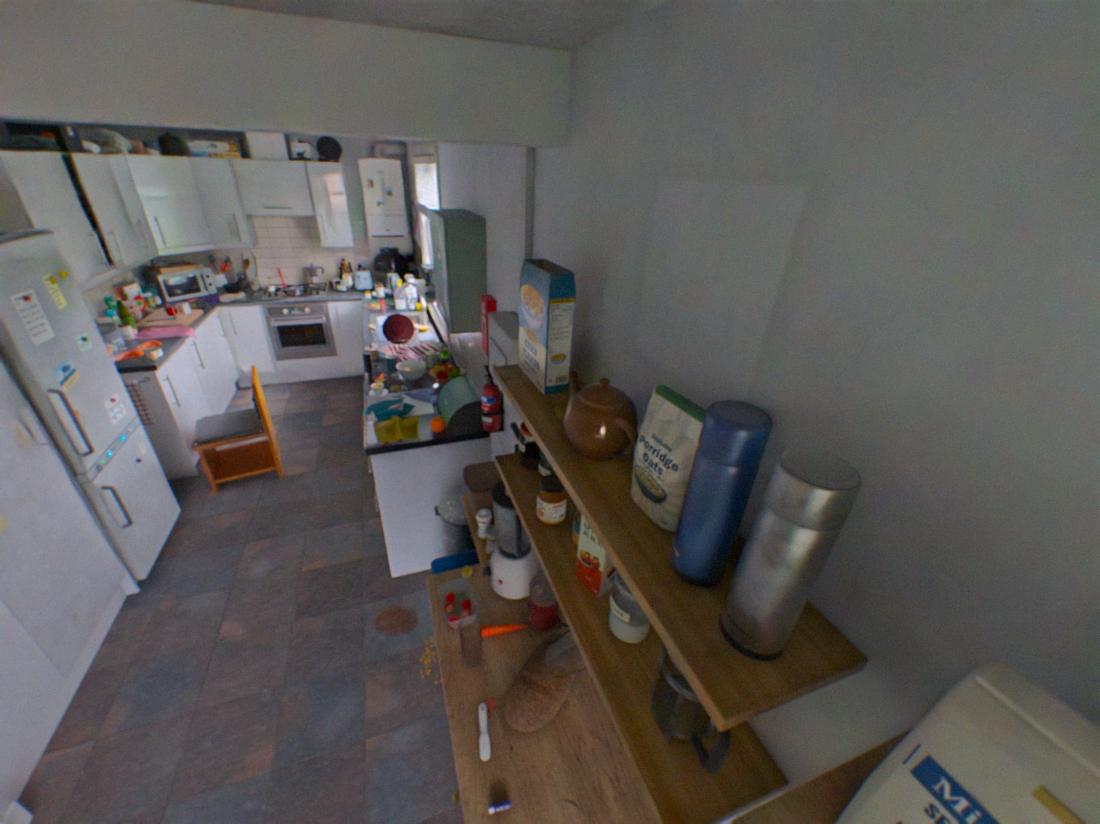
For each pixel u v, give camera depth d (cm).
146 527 254.3
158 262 445.0
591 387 81.6
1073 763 24.7
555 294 96.0
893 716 49.1
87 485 215.3
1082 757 24.5
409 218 501.9
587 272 105.3
